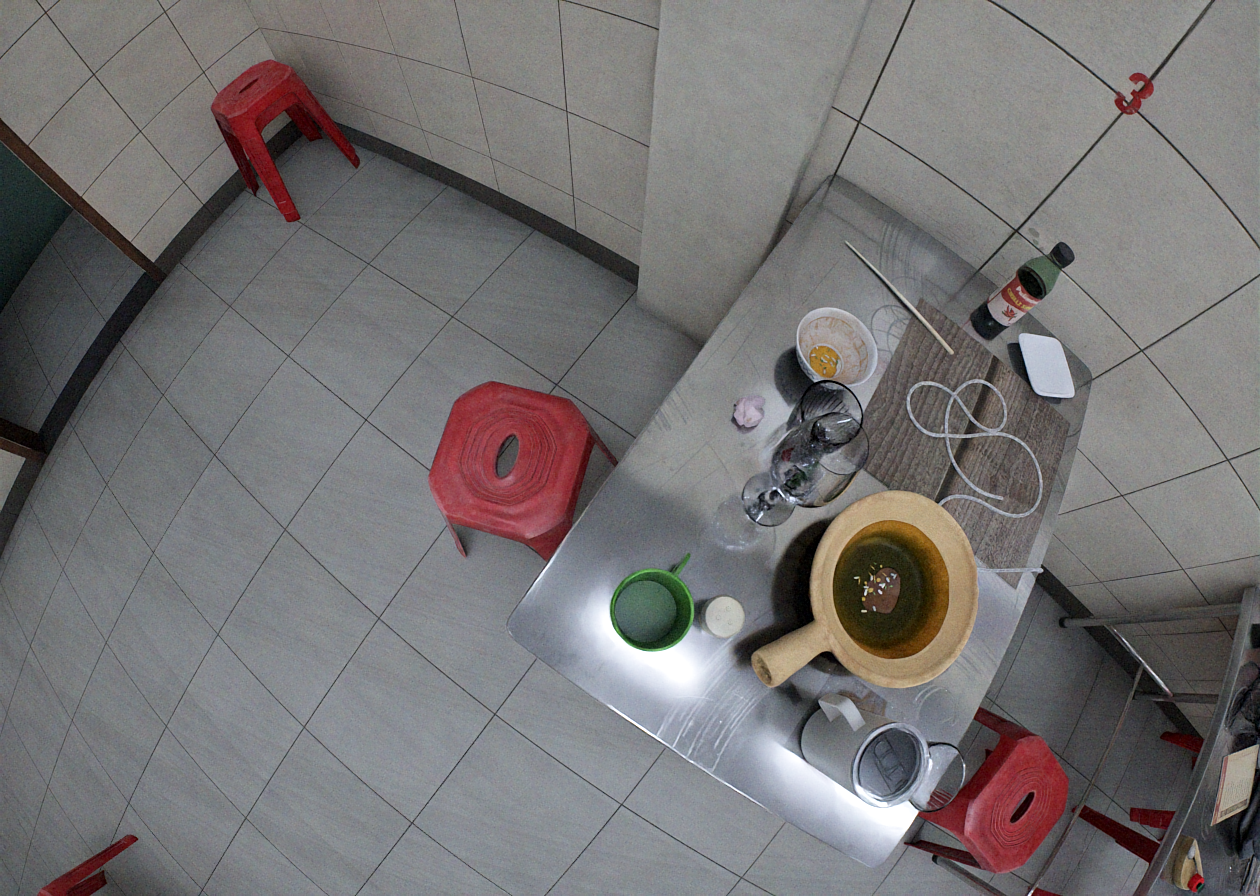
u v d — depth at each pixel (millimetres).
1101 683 1284
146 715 1302
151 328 1594
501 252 1602
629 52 809
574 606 640
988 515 653
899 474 667
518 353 1525
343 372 1524
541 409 1012
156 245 1511
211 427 1498
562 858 1238
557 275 1580
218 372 1540
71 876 878
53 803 1206
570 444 996
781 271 734
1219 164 288
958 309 724
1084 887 1122
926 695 608
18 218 1511
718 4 576
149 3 833
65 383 1564
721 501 664
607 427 1475
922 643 573
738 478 670
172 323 1593
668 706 614
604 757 1296
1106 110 373
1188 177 341
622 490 669
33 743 1253
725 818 1255
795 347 708
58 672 1320
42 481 1476
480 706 1325
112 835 1199
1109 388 707
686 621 552
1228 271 372
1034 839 807
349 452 1471
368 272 1600
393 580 1394
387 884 1214
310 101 1369
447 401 1497
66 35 673
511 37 907
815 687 615
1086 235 542
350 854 1231
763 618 634
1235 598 700
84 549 1417
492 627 1368
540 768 1291
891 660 561
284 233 1655
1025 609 1348
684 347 1524
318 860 1224
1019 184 568
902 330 715
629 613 634
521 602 642
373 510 1435
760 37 593
